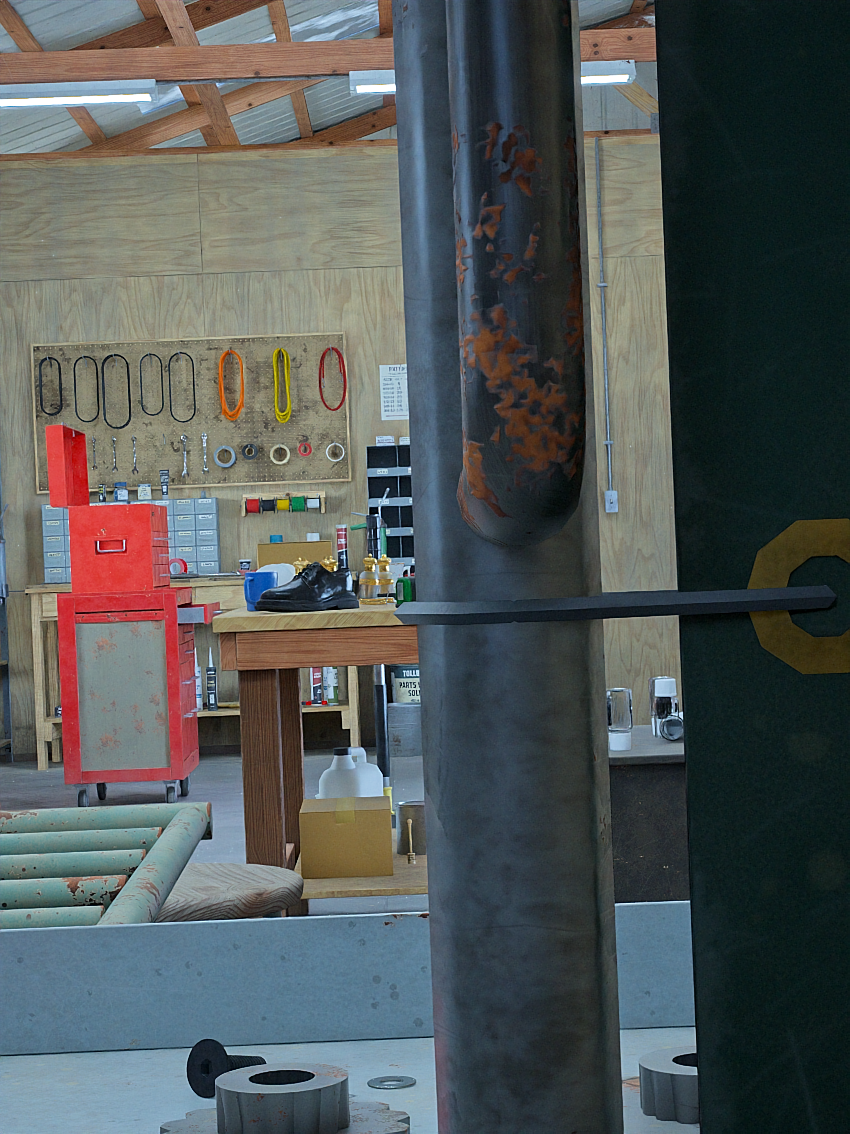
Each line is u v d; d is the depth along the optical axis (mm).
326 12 13922
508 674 264
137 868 1909
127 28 12418
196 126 14858
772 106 274
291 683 6430
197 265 11853
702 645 274
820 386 274
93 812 2316
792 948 274
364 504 11866
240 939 927
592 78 9977
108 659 9165
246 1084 762
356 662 5332
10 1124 813
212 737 11870
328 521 11865
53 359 11759
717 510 274
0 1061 917
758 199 274
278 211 11853
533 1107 264
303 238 11855
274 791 5371
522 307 218
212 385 11831
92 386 11854
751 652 274
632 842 2993
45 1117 821
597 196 11836
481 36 219
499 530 231
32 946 926
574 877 267
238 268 11854
